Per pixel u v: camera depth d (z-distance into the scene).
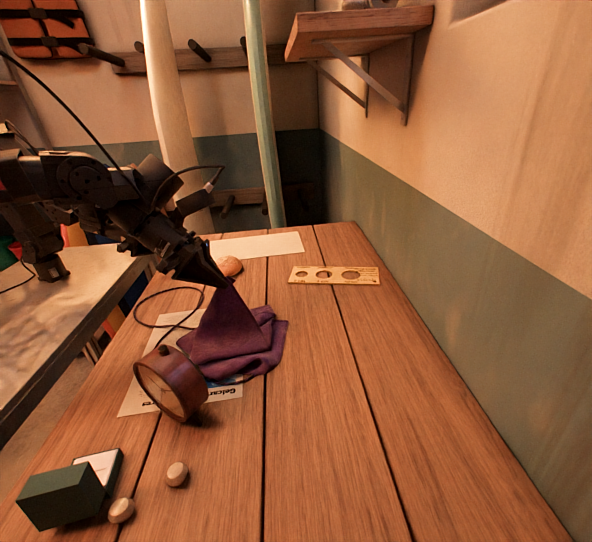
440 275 0.525
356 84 0.914
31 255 0.804
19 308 0.751
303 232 1.023
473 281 0.432
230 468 0.381
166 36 1.278
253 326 0.562
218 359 0.526
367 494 0.348
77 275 0.884
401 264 0.701
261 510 0.342
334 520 0.329
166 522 0.336
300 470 0.375
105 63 1.519
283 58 1.555
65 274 0.880
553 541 0.307
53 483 0.311
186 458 0.394
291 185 1.864
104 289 0.807
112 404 0.473
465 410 0.431
